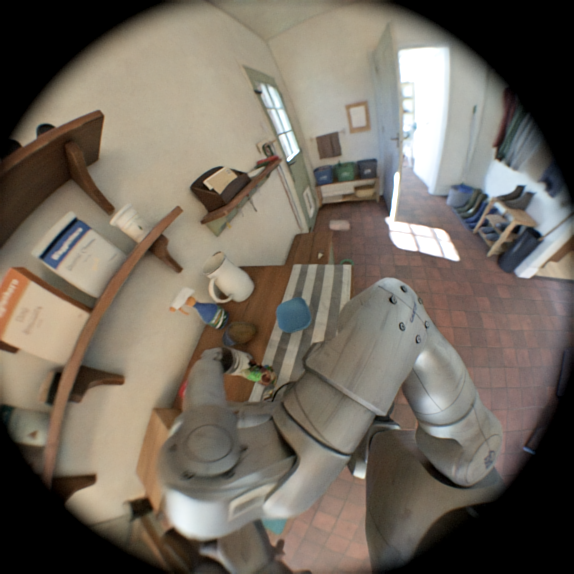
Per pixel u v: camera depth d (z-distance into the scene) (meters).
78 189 0.170
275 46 0.598
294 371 0.355
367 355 0.067
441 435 0.056
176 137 0.367
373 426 0.282
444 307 0.847
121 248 0.309
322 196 2.397
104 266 0.215
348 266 0.463
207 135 0.479
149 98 0.219
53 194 0.118
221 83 0.424
